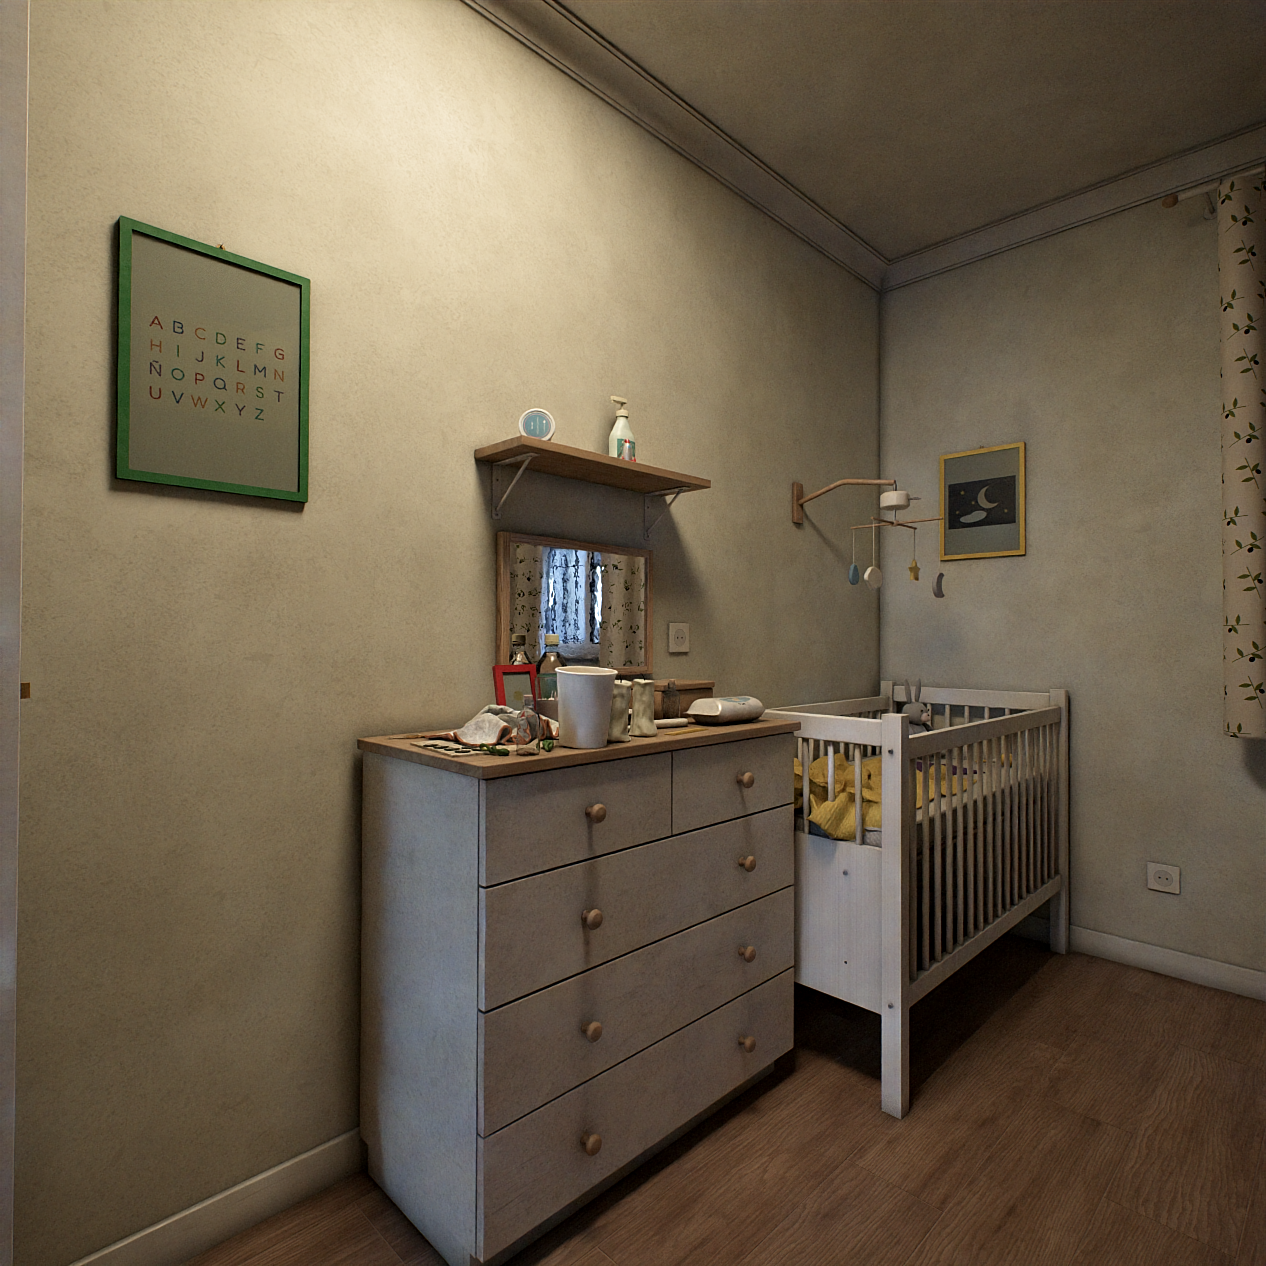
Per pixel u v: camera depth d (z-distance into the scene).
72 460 1.154
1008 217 2.620
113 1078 1.187
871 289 2.990
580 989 1.305
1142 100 2.055
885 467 3.017
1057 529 2.570
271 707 1.360
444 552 1.614
